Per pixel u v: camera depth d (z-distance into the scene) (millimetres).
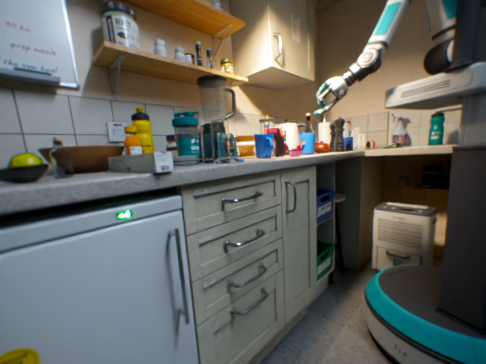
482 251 758
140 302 527
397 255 1459
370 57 842
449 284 852
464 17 684
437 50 868
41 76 770
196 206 641
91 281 453
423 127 1738
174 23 1164
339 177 1666
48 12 822
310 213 1094
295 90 1977
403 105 861
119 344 501
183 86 1226
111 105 985
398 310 924
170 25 1150
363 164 1580
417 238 1414
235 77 1216
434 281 1085
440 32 870
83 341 452
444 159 1688
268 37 1235
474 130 749
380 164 1880
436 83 755
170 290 580
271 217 890
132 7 1022
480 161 734
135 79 1052
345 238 1706
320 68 2238
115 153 761
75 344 443
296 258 1048
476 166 744
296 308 1068
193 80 1201
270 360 1007
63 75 861
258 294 856
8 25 757
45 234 398
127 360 516
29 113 806
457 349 774
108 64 933
